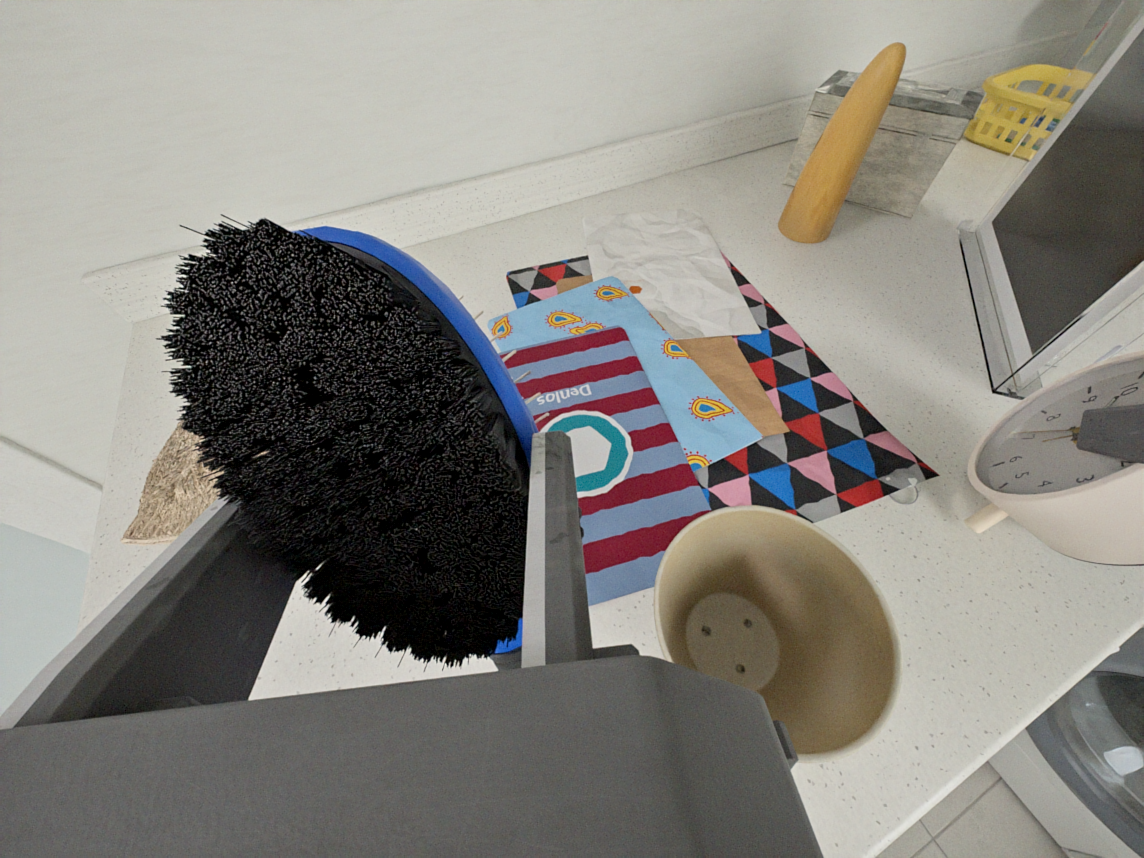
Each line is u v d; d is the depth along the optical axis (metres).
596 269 0.435
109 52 0.299
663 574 0.196
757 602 0.241
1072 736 0.683
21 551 0.579
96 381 0.446
